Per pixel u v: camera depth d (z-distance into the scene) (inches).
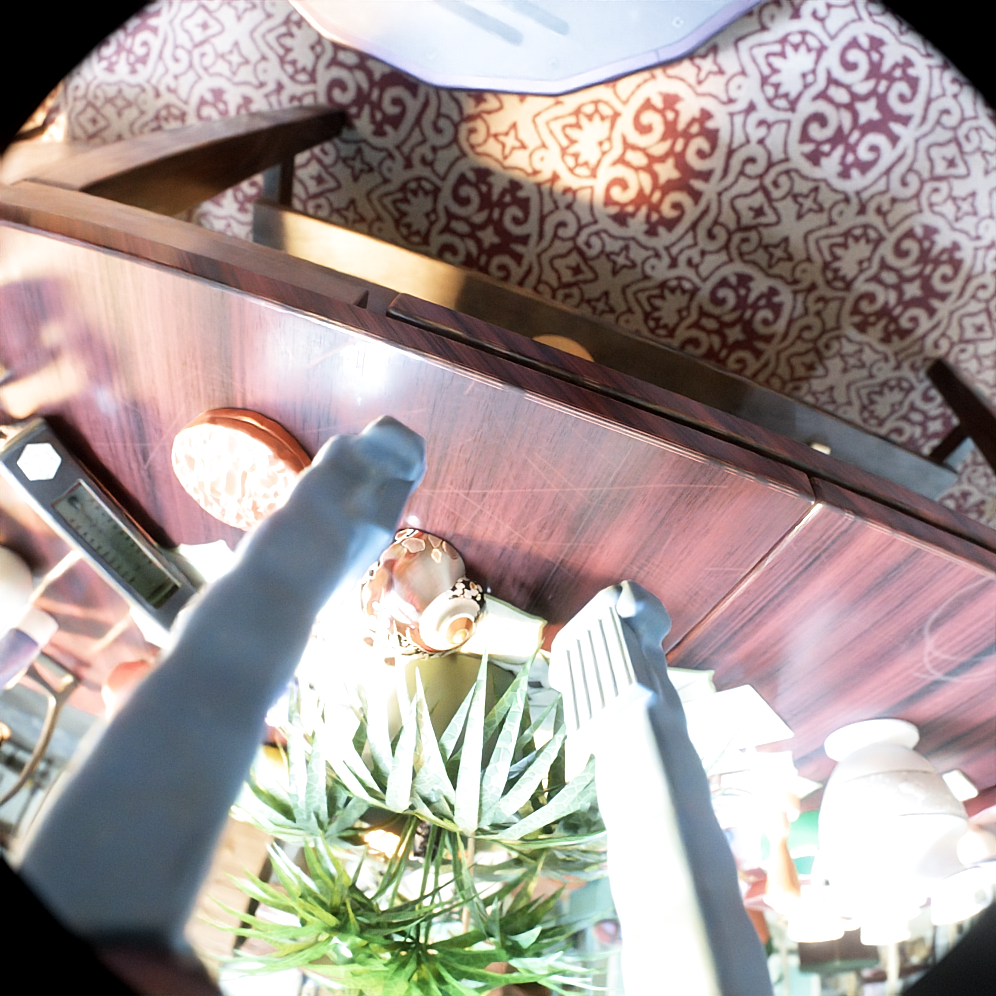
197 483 9.85
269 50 23.60
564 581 11.03
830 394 31.68
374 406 8.80
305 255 24.12
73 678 19.78
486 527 10.31
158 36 23.07
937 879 9.36
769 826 15.61
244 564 3.09
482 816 9.00
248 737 2.29
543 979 9.47
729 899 3.49
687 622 11.33
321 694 16.34
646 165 25.24
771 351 30.56
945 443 26.92
